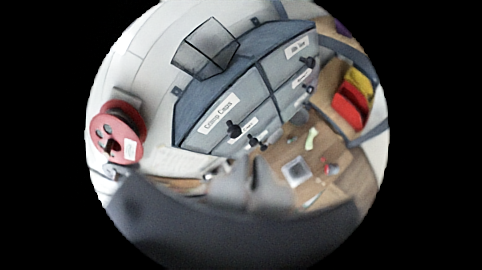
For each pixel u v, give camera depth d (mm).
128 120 129
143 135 199
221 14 101
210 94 124
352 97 203
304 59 107
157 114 222
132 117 147
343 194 254
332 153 291
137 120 162
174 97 220
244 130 201
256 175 51
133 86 125
